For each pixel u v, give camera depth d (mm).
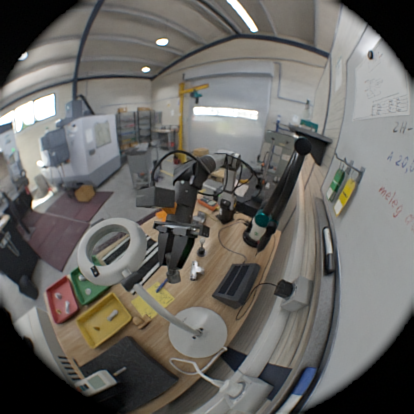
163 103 5154
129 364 111
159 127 6023
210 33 2110
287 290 237
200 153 4294
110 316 254
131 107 4888
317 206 347
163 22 1195
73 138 1623
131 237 210
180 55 3232
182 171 291
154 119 5866
